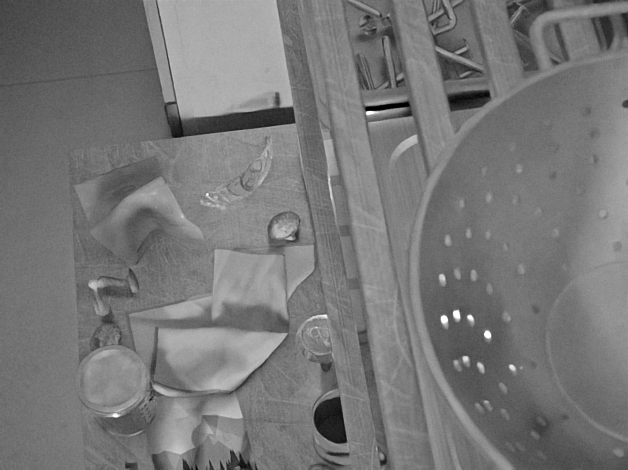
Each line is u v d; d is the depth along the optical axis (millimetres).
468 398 501
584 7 585
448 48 1046
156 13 1492
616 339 602
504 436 505
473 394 512
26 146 2731
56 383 2451
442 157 539
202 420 1480
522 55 1043
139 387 1370
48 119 2767
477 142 553
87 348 1526
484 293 570
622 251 614
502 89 699
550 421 559
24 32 2890
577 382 585
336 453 1400
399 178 846
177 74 1612
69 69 2837
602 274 611
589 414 574
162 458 1456
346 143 680
